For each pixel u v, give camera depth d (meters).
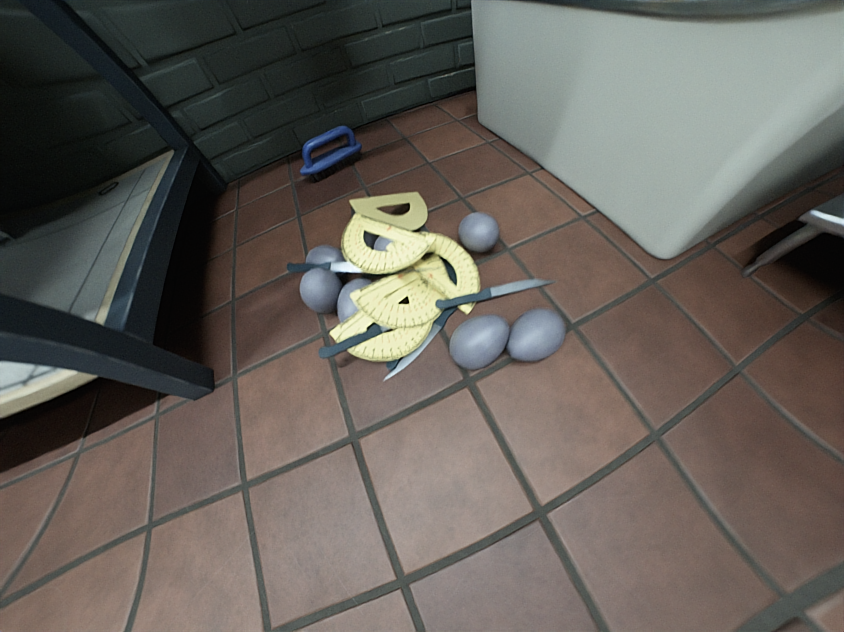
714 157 0.227
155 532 0.259
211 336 0.397
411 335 0.335
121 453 0.314
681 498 0.219
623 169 0.336
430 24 0.563
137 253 0.314
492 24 0.401
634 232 0.369
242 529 0.255
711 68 0.198
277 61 0.507
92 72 0.405
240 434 0.312
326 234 0.477
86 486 0.296
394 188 0.519
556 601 0.196
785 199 0.387
